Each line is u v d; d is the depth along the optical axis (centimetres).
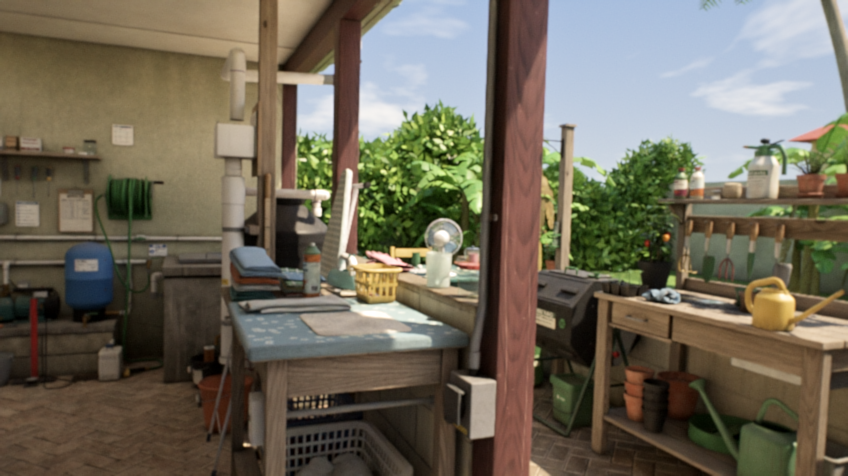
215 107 462.9
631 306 276.5
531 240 156.0
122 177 441.2
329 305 194.7
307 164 961.7
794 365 203.1
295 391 151.6
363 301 215.0
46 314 390.4
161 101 447.7
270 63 310.9
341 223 280.3
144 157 445.8
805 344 196.5
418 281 215.5
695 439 262.2
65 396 358.7
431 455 192.0
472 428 152.5
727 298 286.0
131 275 448.1
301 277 239.3
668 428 278.7
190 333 393.3
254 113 305.9
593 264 1183.7
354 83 313.3
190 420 325.9
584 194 1184.2
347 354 152.1
